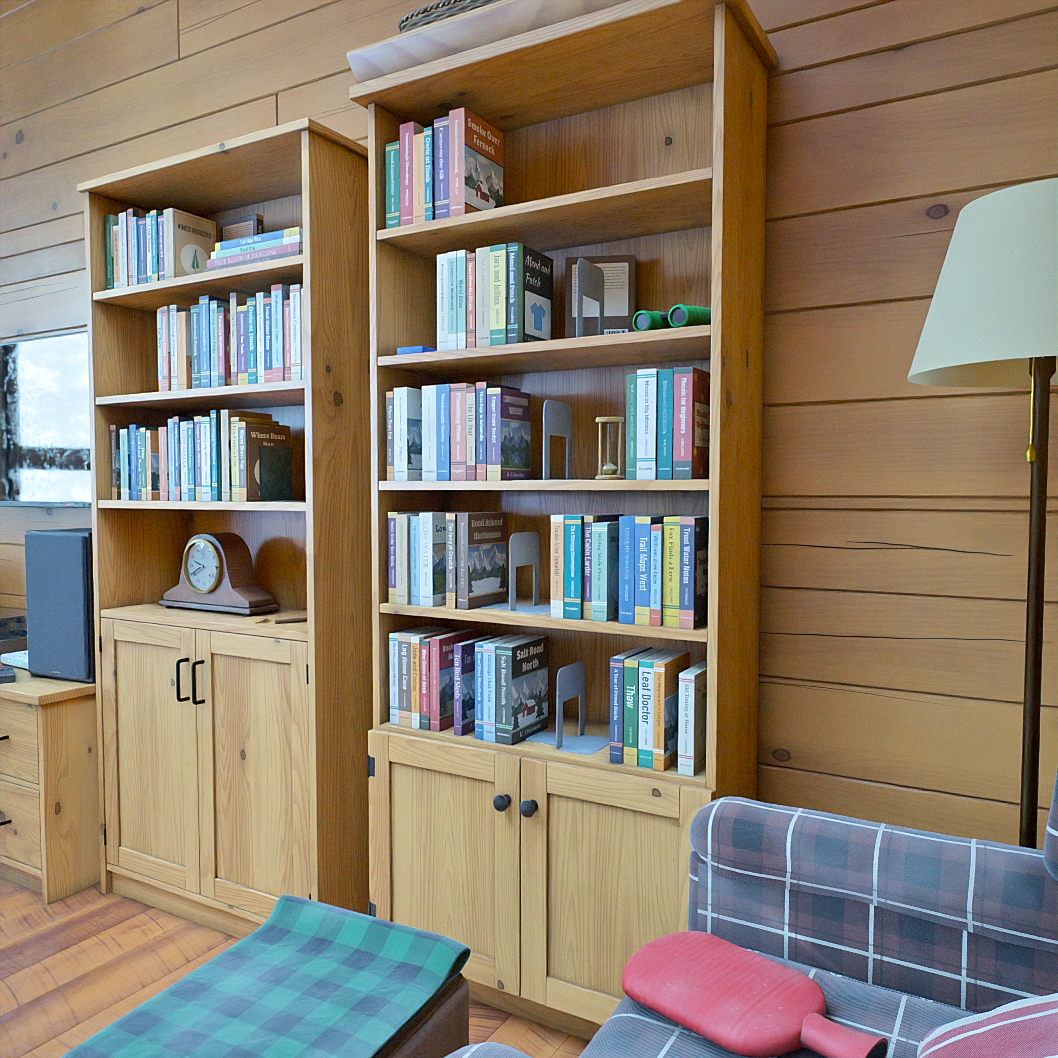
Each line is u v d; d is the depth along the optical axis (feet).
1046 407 4.324
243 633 6.871
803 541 5.715
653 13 5.012
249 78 8.049
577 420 6.467
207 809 7.170
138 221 7.500
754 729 5.828
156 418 8.234
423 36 5.776
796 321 5.676
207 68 8.321
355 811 6.922
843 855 4.111
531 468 6.683
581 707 6.084
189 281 7.006
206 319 7.111
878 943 4.054
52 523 9.910
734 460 5.275
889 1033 3.572
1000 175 5.062
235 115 8.166
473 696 6.214
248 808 6.961
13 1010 6.149
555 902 5.661
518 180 6.630
